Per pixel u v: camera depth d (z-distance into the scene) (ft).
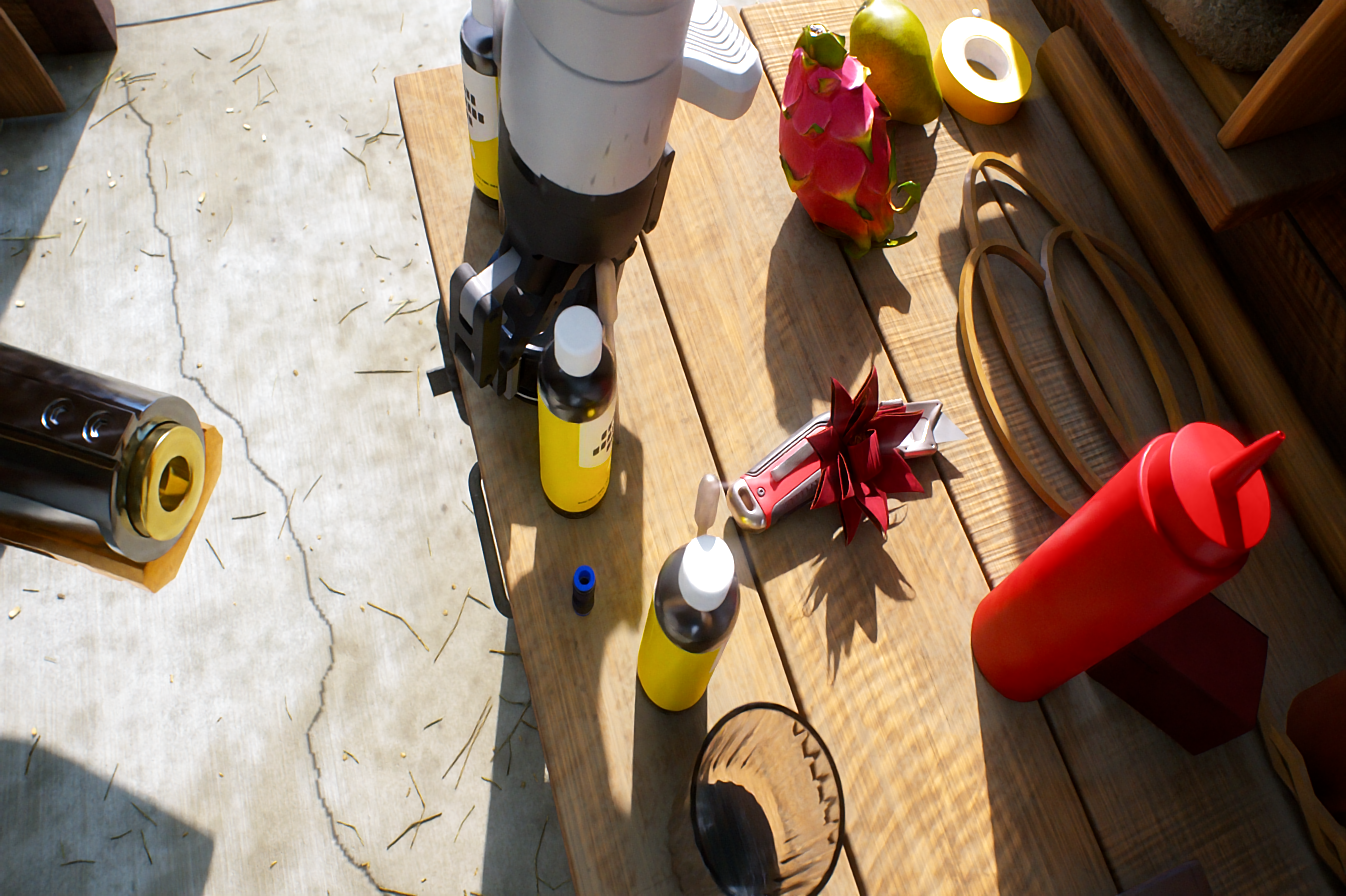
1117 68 1.617
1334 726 1.457
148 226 4.863
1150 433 1.799
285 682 4.005
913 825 1.399
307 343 4.726
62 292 4.612
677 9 0.915
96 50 5.294
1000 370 1.803
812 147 1.691
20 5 5.005
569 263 1.305
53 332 4.511
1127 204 1.994
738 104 1.181
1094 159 2.073
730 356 1.710
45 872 3.551
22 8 5.018
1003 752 1.472
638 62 0.943
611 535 1.518
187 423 3.288
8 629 3.896
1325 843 1.456
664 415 1.633
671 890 1.304
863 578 1.561
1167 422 1.818
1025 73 2.104
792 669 1.473
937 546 1.611
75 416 2.941
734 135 1.952
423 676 4.118
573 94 0.971
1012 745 1.479
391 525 4.390
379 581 4.266
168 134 5.140
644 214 1.231
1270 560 1.719
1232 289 1.871
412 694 4.077
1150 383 1.853
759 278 1.800
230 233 4.929
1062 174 2.072
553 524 1.509
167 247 4.827
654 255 1.781
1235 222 1.488
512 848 3.880
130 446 2.975
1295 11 1.493
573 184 1.081
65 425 2.924
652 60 0.952
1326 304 1.746
